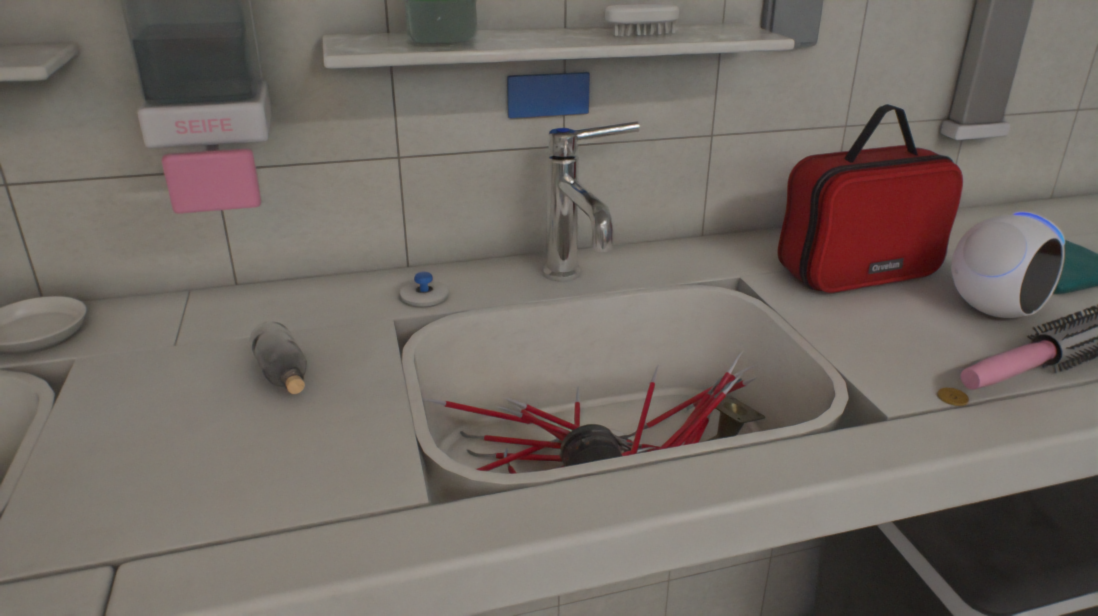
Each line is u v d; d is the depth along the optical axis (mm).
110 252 894
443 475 674
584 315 940
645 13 871
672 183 1064
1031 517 1088
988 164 1207
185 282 933
